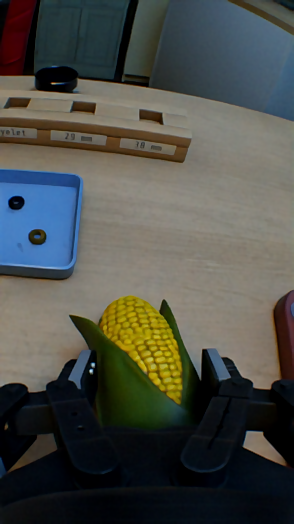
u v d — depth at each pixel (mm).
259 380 223
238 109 435
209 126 392
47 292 234
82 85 401
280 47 1037
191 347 230
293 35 957
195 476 68
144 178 317
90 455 75
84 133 310
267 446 194
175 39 1498
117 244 268
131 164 325
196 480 68
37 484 70
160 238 279
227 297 258
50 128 304
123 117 315
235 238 295
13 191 276
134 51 1988
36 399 125
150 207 297
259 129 415
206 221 300
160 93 419
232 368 151
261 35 1080
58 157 314
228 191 329
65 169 306
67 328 222
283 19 982
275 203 333
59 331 219
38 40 1899
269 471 73
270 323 251
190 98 426
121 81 2194
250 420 120
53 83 343
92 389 155
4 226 254
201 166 343
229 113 423
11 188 277
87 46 1977
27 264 223
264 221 314
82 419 96
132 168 322
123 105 329
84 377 138
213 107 423
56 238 256
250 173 353
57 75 363
